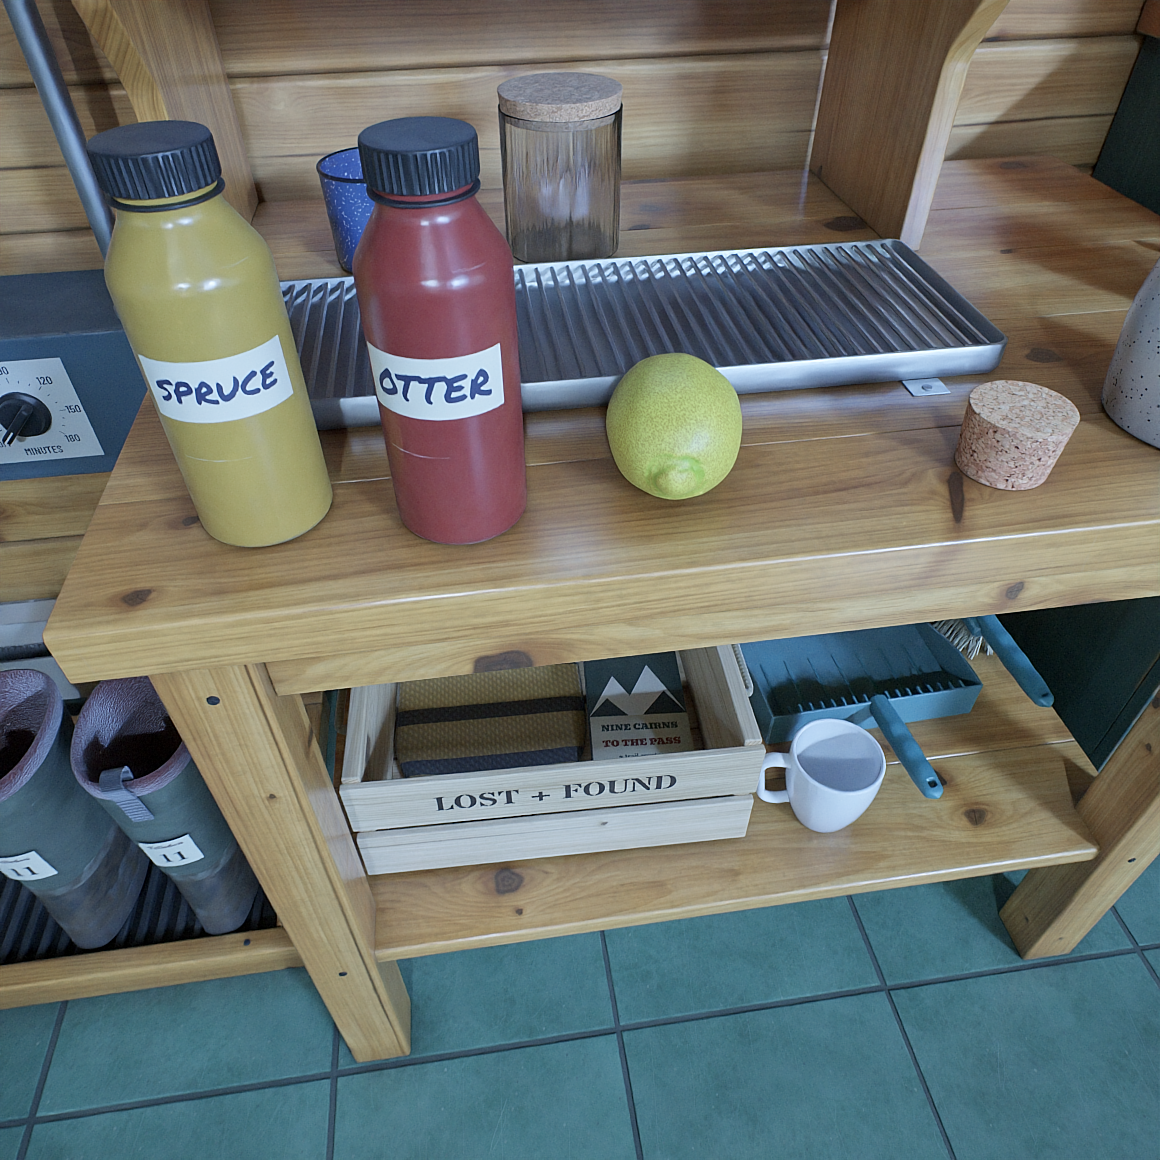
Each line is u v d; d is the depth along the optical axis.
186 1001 0.979
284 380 0.412
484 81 0.826
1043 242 0.749
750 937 1.026
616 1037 0.946
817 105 0.883
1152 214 0.794
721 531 0.465
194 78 0.667
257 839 0.610
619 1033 0.950
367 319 0.382
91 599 0.433
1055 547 0.472
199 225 0.359
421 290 0.359
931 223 0.785
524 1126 0.884
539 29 0.803
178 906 1.034
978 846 0.848
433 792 0.741
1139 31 0.868
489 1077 0.918
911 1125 0.880
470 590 0.435
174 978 0.980
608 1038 0.945
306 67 0.798
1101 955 1.006
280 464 0.431
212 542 0.464
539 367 0.591
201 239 0.360
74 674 0.434
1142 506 0.477
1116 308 0.655
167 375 0.386
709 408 0.442
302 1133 0.882
